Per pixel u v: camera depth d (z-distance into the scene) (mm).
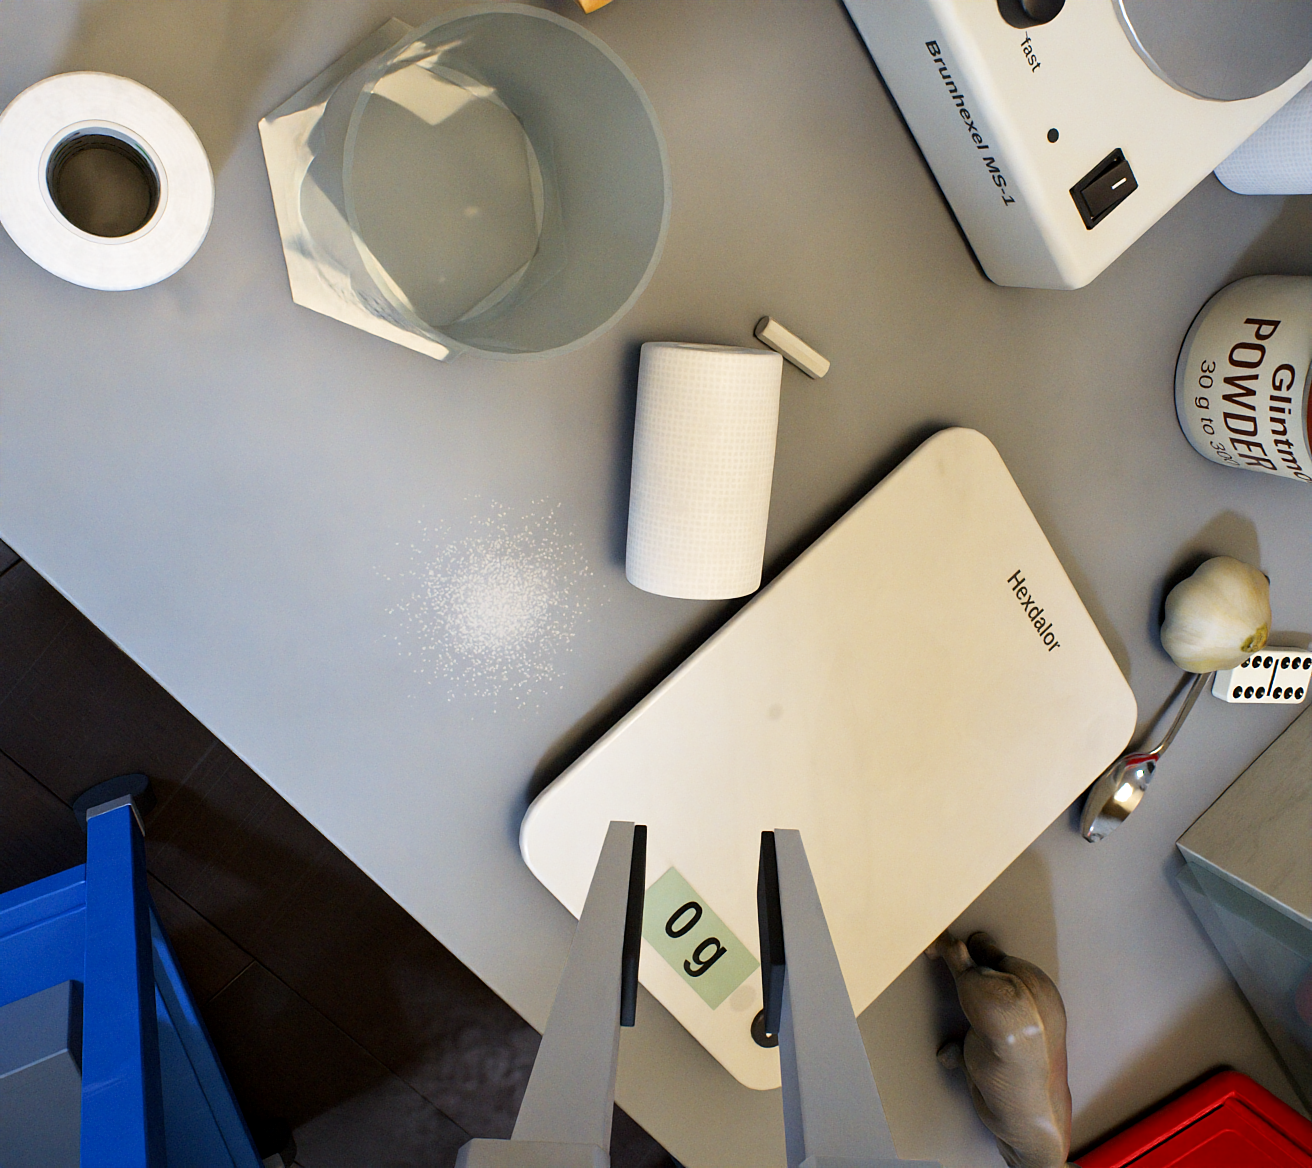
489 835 425
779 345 413
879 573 440
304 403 364
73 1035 963
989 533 455
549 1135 136
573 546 410
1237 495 526
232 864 1282
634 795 423
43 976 1014
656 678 435
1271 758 569
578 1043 149
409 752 405
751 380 371
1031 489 481
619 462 408
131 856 1039
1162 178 406
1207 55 395
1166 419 499
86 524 348
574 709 425
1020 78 375
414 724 403
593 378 397
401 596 390
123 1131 726
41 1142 945
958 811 484
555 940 446
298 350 359
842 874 469
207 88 333
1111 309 474
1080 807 536
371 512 380
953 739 474
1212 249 486
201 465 357
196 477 357
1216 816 564
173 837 1250
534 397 391
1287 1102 655
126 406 345
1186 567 525
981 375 457
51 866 1209
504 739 418
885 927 484
